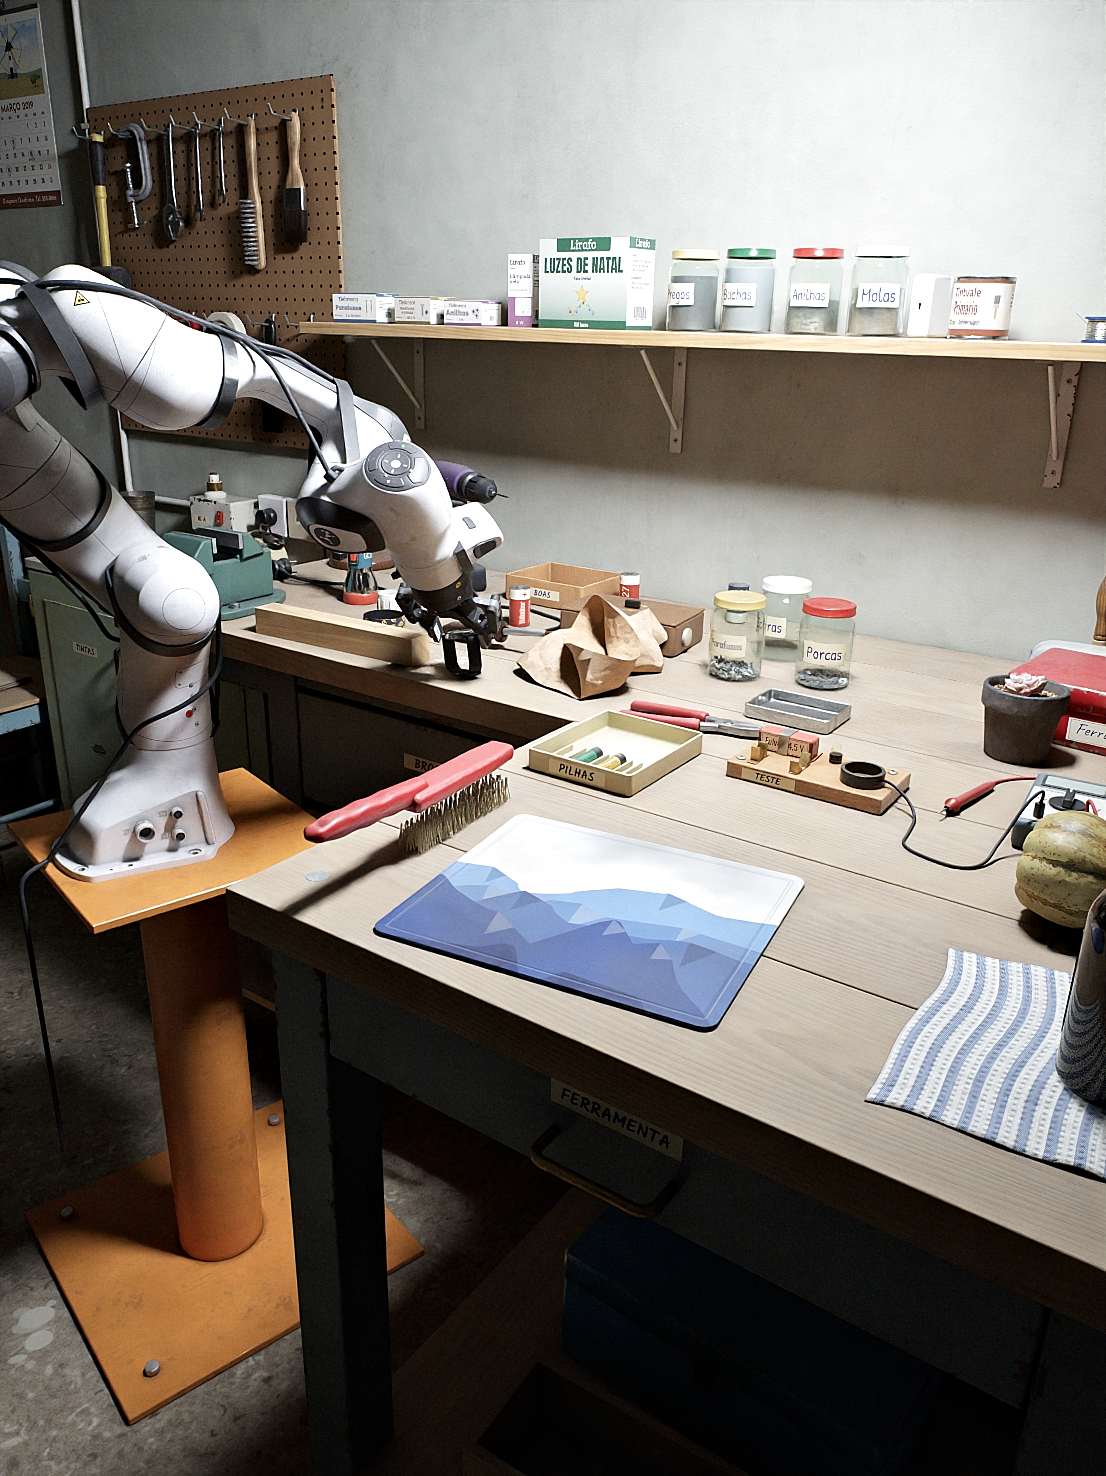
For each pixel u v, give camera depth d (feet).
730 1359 3.734
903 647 5.532
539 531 6.761
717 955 2.787
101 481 4.147
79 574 4.345
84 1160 6.125
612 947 2.812
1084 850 2.828
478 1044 2.810
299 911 2.973
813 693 4.815
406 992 2.759
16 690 8.995
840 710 4.529
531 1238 4.830
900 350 4.643
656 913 2.978
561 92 5.888
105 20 7.657
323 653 5.231
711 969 2.726
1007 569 5.268
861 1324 2.355
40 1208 5.739
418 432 7.087
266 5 6.836
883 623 5.688
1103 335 4.438
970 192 4.916
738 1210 2.464
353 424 4.172
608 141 5.814
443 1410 4.063
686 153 5.595
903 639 5.651
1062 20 4.550
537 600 6.165
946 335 5.049
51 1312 5.193
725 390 5.826
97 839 4.453
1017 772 4.007
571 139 5.930
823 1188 2.187
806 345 4.862
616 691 4.785
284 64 6.883
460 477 6.155
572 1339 4.239
